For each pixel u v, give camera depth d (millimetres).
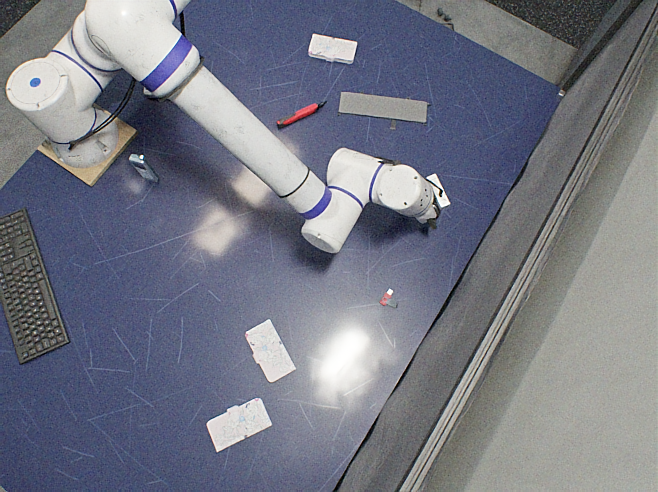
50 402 1201
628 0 1849
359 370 1238
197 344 1252
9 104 2433
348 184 1042
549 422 503
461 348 828
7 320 1243
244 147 877
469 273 1246
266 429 1191
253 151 885
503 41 2597
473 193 1394
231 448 1176
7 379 1216
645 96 877
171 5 750
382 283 1309
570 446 439
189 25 1562
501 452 567
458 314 1052
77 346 1245
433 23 1579
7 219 1332
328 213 1008
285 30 1560
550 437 482
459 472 650
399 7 1597
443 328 1111
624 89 760
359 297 1296
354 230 1354
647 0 1096
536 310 756
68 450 1167
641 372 404
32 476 1147
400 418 938
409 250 1338
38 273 1295
